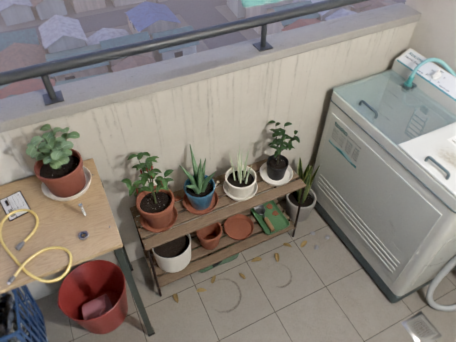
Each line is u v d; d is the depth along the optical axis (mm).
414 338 1771
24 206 1271
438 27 1683
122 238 1862
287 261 2036
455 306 1846
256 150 1874
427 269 1668
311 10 1486
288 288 1933
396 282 1776
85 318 1713
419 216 1497
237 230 2042
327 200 2092
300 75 1660
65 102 1257
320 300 1893
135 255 2008
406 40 1829
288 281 1959
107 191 1603
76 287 1767
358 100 1881
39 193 1314
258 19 1409
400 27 1747
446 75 1667
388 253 1755
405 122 1867
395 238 1674
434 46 1731
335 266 2021
